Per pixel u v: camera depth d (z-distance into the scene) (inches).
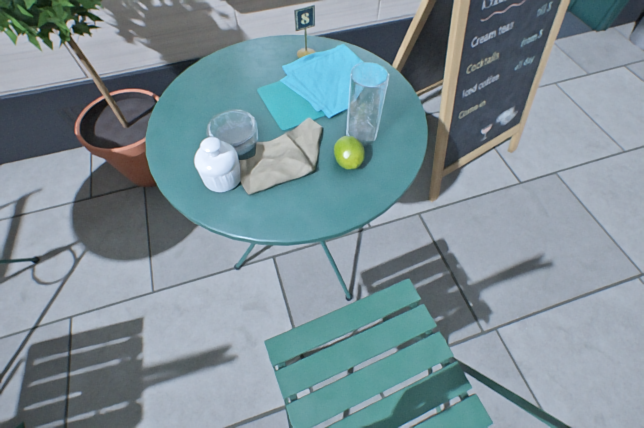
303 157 25.91
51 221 56.64
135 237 55.22
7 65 50.25
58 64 52.11
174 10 50.95
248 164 26.78
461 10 36.86
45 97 54.97
